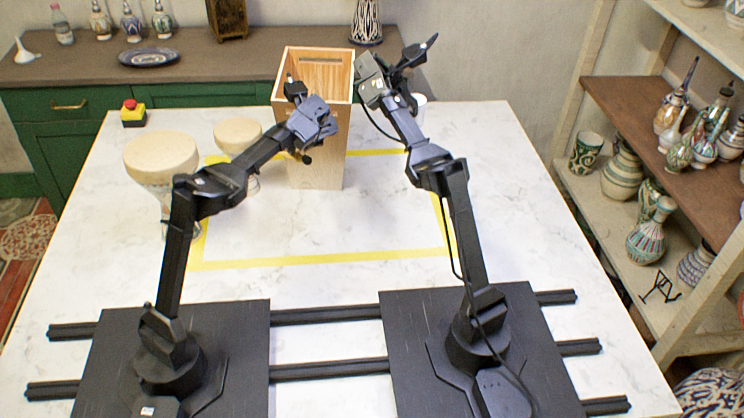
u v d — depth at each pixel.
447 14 2.272
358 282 1.345
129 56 1.922
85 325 1.175
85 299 1.263
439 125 1.893
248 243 1.426
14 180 2.548
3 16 2.042
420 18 2.270
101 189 1.557
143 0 2.075
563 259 1.438
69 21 2.090
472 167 1.721
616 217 2.013
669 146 1.622
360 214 1.531
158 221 1.470
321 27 2.210
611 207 2.055
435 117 1.930
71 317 1.224
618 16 2.310
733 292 1.742
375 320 1.262
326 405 1.099
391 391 1.129
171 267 0.938
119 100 1.912
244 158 0.997
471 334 1.065
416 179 1.038
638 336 1.262
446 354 1.150
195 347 1.048
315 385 1.131
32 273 2.274
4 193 2.592
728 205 1.481
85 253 1.371
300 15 2.197
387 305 1.251
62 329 1.169
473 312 0.989
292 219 1.502
